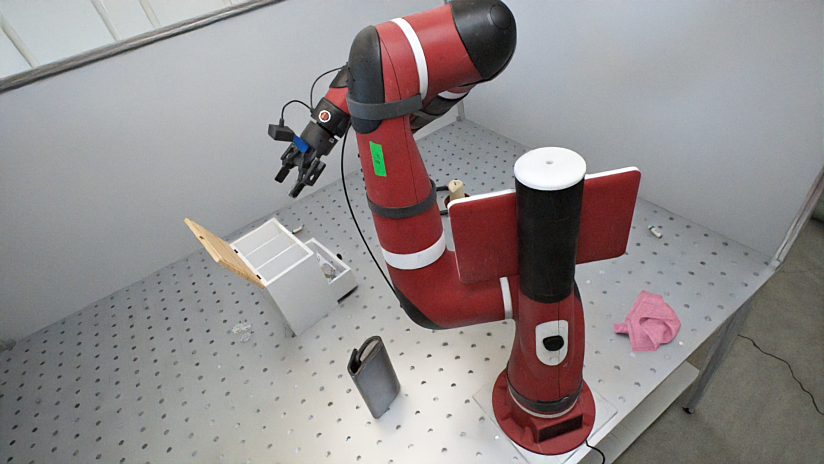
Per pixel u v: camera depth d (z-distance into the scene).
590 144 1.381
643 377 0.898
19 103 1.084
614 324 1.003
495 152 1.672
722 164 1.053
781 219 1.000
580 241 0.600
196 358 1.160
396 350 1.061
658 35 1.030
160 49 1.195
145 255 1.444
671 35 1.004
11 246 1.220
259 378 1.073
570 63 1.290
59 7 1.219
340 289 1.205
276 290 1.041
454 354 1.023
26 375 1.228
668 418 1.565
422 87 0.516
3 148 1.108
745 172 1.016
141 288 1.434
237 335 1.196
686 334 0.953
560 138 1.483
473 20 0.506
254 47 1.327
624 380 0.900
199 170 1.411
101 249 1.357
